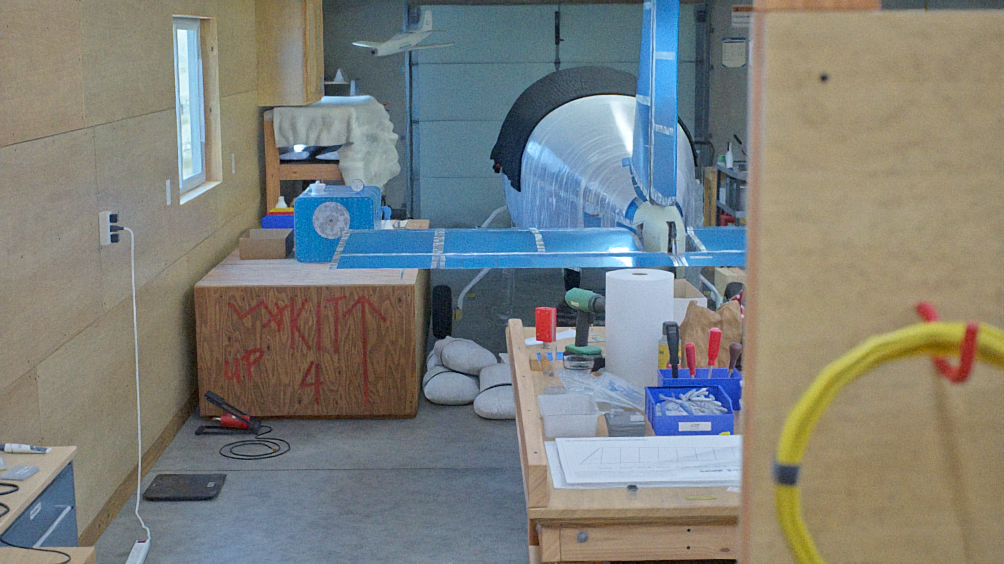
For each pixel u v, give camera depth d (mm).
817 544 1121
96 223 5202
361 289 6666
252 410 6760
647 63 5376
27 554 2551
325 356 6720
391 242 5162
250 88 8870
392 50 10612
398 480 5874
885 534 1120
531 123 7459
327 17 13076
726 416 3263
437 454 6242
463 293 8620
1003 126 1064
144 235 5965
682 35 13115
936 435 1106
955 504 1117
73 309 4890
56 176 4699
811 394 1021
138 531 5265
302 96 9173
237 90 8375
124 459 5582
